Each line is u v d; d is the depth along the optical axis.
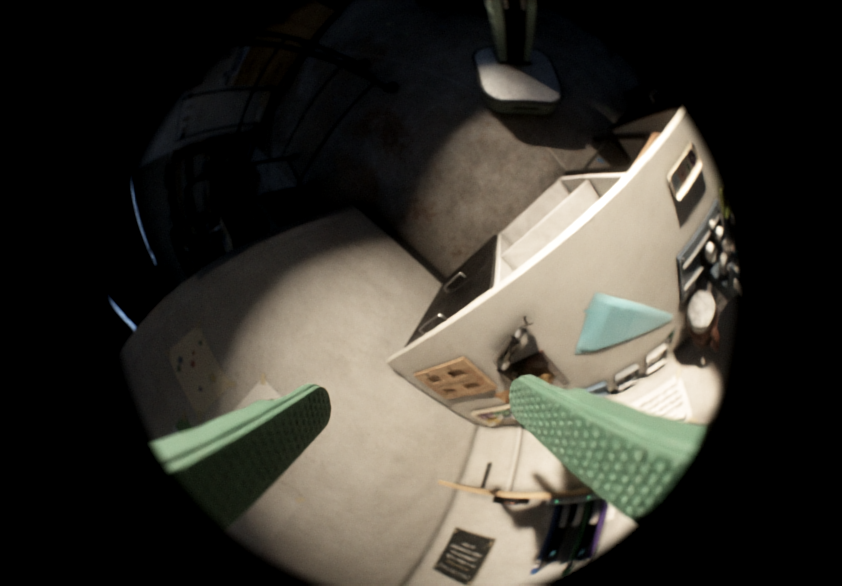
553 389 0.054
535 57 0.235
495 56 0.318
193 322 0.288
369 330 0.817
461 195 1.079
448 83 0.645
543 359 0.404
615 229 0.203
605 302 0.271
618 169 0.307
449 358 0.549
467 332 0.465
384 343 0.825
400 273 1.169
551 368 0.408
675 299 0.151
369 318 0.853
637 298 0.226
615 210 0.187
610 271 0.243
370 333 0.811
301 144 1.194
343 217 1.135
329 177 1.323
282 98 0.854
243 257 0.561
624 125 0.235
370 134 1.010
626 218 0.180
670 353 0.189
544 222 0.586
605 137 0.389
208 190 1.254
